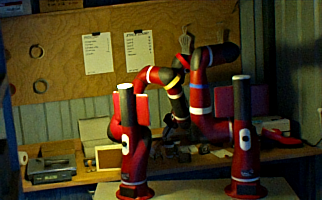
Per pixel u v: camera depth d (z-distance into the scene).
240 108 2.265
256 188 2.288
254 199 2.278
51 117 3.490
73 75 3.427
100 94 3.463
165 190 2.511
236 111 2.285
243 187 2.307
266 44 3.433
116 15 3.361
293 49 3.172
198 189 2.474
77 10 3.156
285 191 2.329
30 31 3.352
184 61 2.682
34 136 3.511
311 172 2.953
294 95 3.231
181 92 2.675
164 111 3.542
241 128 2.281
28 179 2.966
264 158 2.877
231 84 3.517
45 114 3.491
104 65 3.422
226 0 3.381
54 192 2.891
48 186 2.841
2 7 3.135
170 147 3.034
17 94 3.432
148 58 3.429
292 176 3.391
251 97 2.293
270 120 3.174
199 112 2.362
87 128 3.415
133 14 3.366
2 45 1.760
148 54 3.424
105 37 3.385
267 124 3.138
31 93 3.436
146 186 2.459
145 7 3.361
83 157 3.277
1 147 1.668
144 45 3.410
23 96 3.437
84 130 3.412
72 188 2.891
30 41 3.365
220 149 3.110
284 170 3.496
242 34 3.446
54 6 3.153
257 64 3.510
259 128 3.140
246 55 3.477
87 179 2.848
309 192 2.984
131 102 2.376
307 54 3.016
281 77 3.374
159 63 3.442
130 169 2.421
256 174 2.302
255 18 3.445
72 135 3.535
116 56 3.416
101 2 3.368
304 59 3.085
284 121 3.143
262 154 2.925
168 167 2.890
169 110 3.534
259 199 2.274
